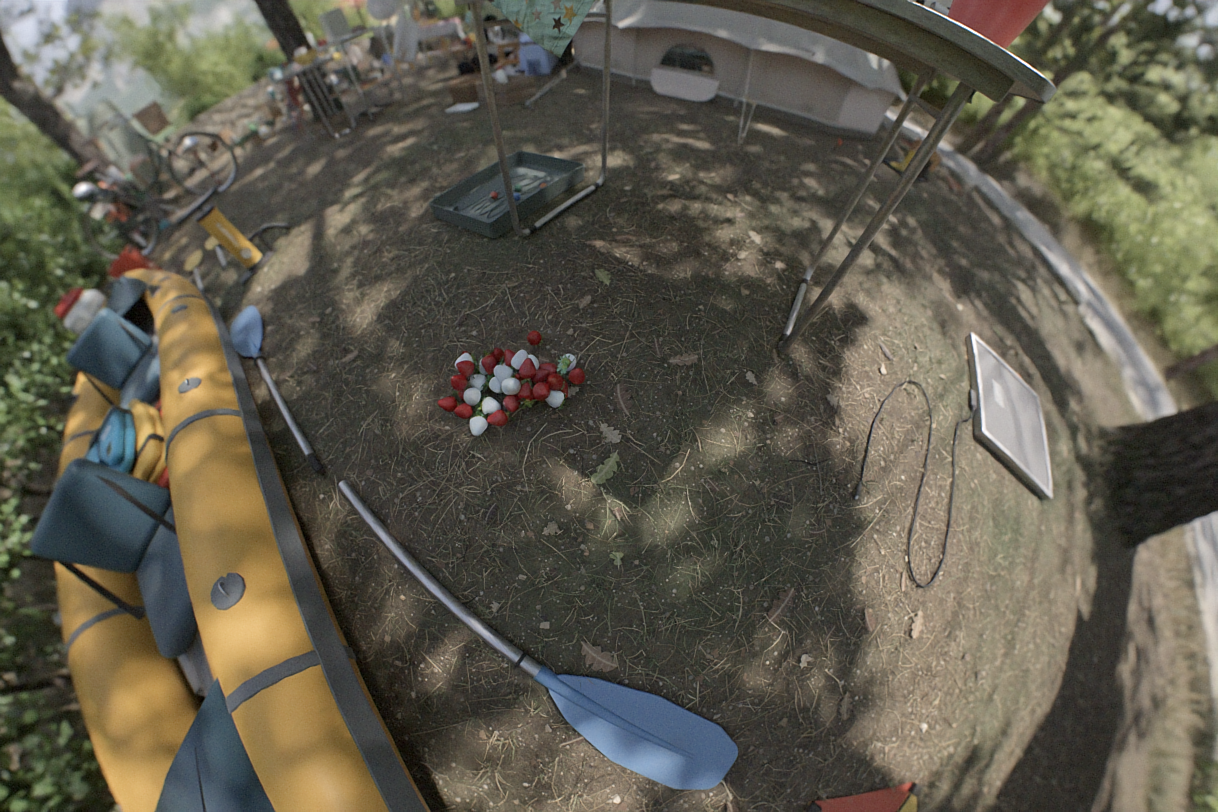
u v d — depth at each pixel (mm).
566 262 860
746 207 1054
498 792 344
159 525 332
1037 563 509
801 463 638
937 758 327
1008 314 1023
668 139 1334
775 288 862
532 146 1250
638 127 1404
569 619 505
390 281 829
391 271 851
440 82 2299
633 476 621
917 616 483
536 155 1074
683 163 1193
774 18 369
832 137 1789
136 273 577
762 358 748
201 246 1096
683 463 631
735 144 1385
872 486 622
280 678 224
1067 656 358
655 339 750
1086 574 464
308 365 691
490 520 571
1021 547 536
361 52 3849
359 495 567
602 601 521
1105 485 597
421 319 766
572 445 641
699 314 797
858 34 312
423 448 618
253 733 160
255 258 860
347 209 1058
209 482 319
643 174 1123
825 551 563
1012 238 1673
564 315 777
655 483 616
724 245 933
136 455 336
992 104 2915
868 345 800
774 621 502
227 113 2487
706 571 548
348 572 497
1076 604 426
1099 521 545
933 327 875
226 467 359
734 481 622
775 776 365
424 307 784
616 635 496
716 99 1788
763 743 397
